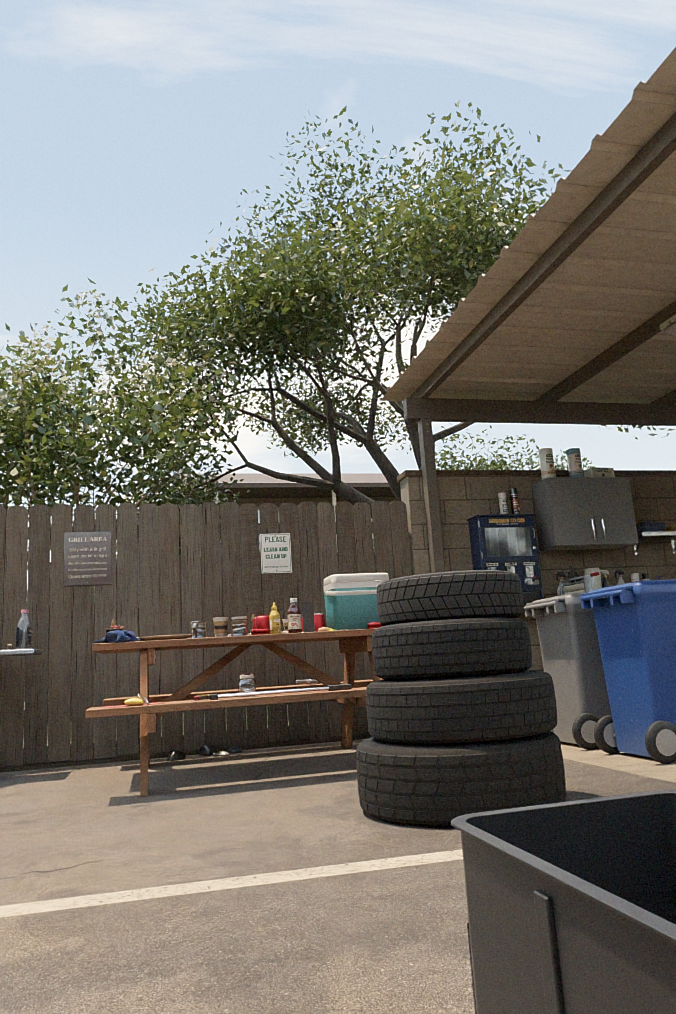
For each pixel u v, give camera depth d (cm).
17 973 151.3
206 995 135.5
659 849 110.6
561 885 76.4
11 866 238.2
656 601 368.8
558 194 357.5
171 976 144.9
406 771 258.1
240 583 544.1
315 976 140.7
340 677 546.8
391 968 142.1
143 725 373.8
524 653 276.7
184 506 546.4
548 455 609.4
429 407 599.0
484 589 276.5
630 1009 65.4
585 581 547.0
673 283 454.9
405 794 257.3
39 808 340.6
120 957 156.2
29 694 494.6
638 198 365.8
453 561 588.2
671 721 360.9
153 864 229.5
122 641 391.9
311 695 371.3
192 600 533.2
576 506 595.4
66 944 165.8
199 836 263.5
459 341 520.0
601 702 424.5
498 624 270.9
